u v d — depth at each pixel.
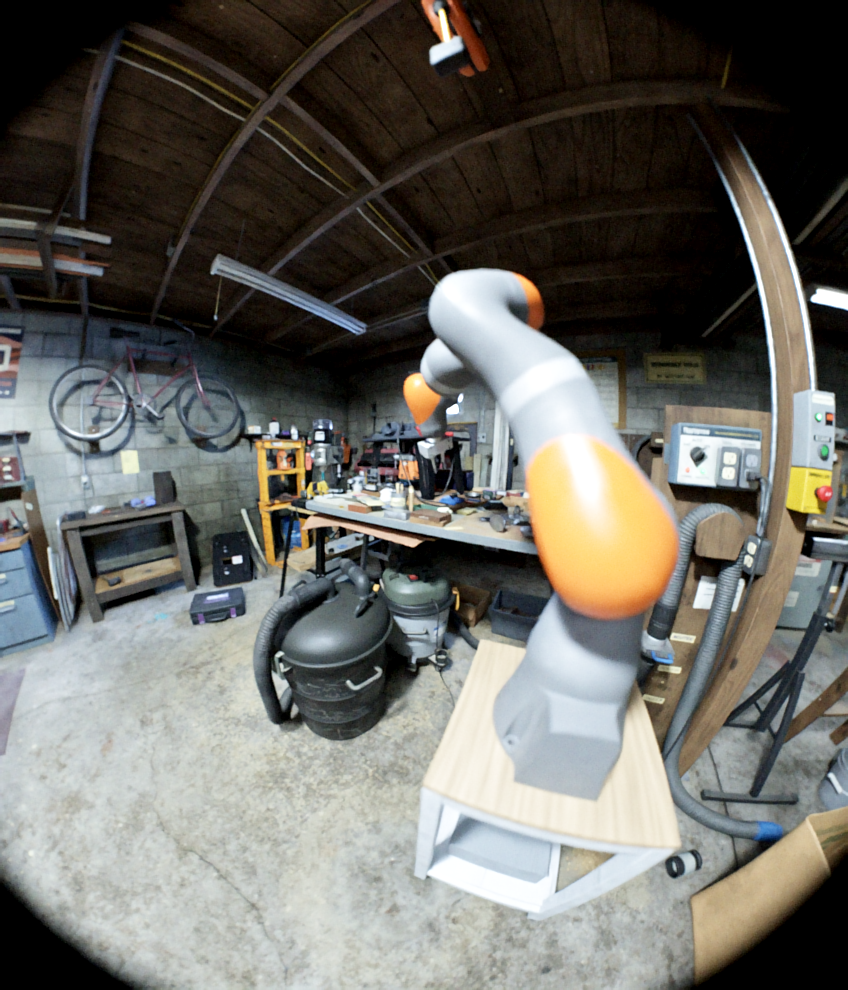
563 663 0.280
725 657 0.461
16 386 0.796
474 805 0.232
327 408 3.639
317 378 3.411
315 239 1.258
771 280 0.262
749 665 0.386
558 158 0.632
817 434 0.243
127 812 0.329
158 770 0.525
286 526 2.982
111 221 0.616
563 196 0.841
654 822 0.145
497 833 0.385
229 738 0.761
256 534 2.882
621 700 0.243
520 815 0.209
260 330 2.429
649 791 0.188
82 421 1.297
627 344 1.892
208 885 0.239
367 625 0.846
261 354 2.656
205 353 2.122
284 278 1.620
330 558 1.821
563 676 0.272
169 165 0.493
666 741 0.506
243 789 0.574
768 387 1.194
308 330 2.577
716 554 0.453
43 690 0.548
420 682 1.190
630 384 1.950
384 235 1.194
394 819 0.554
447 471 1.799
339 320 1.741
